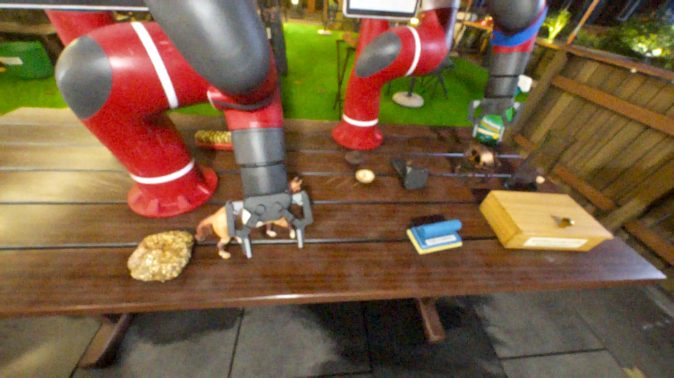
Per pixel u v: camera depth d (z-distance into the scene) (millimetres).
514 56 566
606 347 1125
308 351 1005
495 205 611
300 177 709
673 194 1300
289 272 477
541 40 4375
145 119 414
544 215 572
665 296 1359
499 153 931
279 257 501
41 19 3269
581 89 1714
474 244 574
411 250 544
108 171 662
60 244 479
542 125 2039
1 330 966
